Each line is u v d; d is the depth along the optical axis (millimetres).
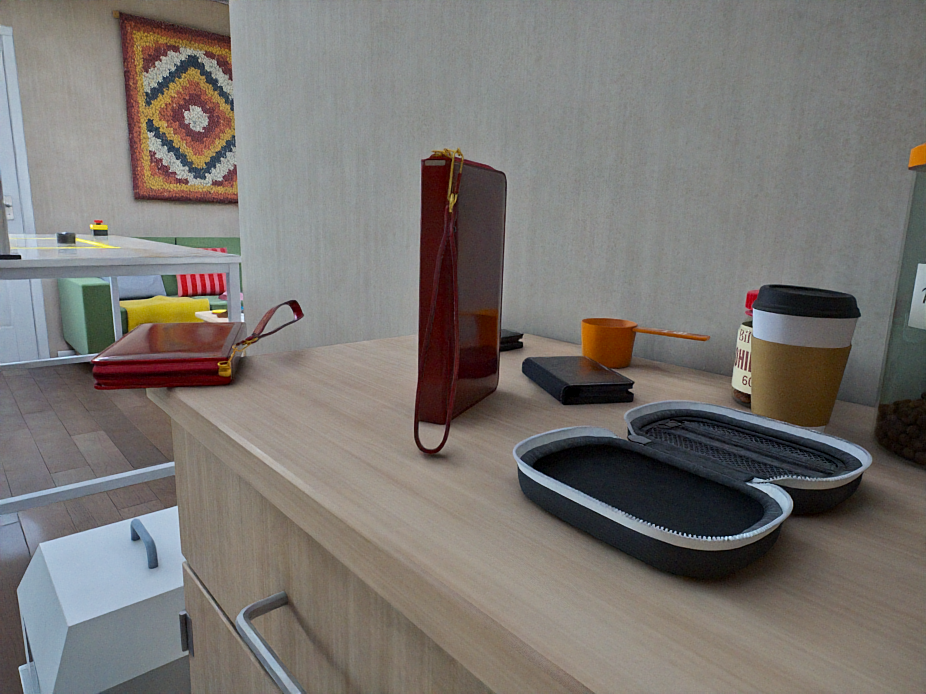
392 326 1064
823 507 313
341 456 378
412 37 932
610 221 701
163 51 4149
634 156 668
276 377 557
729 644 217
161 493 2186
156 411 3083
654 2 630
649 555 258
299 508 342
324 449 388
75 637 893
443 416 439
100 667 905
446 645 247
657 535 253
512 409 483
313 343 1298
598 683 197
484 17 814
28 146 3775
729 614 234
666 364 657
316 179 1207
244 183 1476
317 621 389
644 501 318
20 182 3784
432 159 409
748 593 248
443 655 285
